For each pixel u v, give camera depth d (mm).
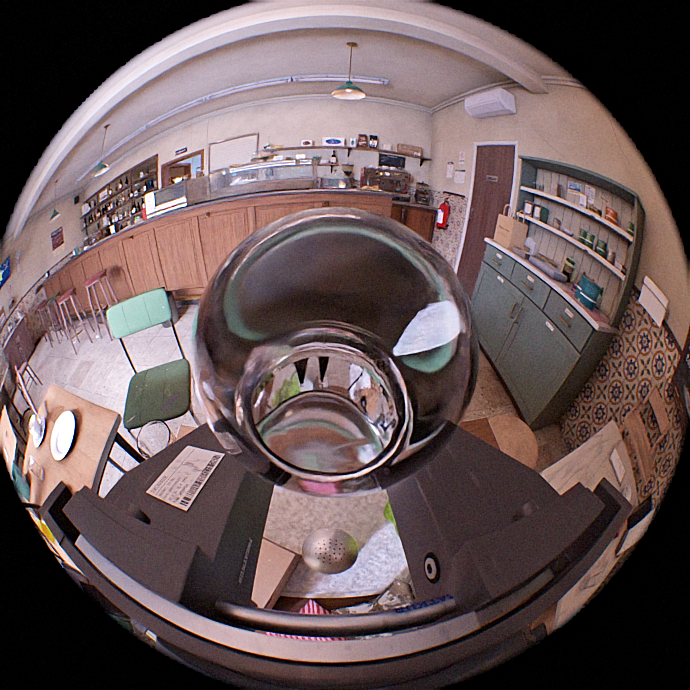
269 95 2003
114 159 1786
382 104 2379
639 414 380
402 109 2425
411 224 3389
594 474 275
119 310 719
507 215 1702
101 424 359
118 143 1228
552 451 1043
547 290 996
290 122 2583
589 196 606
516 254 1277
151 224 1593
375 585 217
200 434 61
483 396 1468
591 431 822
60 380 1136
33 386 823
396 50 707
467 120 1664
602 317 708
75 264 1514
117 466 733
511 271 1325
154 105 862
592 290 667
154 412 741
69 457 231
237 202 1652
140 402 759
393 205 3177
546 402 1004
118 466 741
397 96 2077
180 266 1962
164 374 902
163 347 1715
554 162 688
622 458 250
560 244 1092
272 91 1858
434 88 1477
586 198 596
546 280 983
